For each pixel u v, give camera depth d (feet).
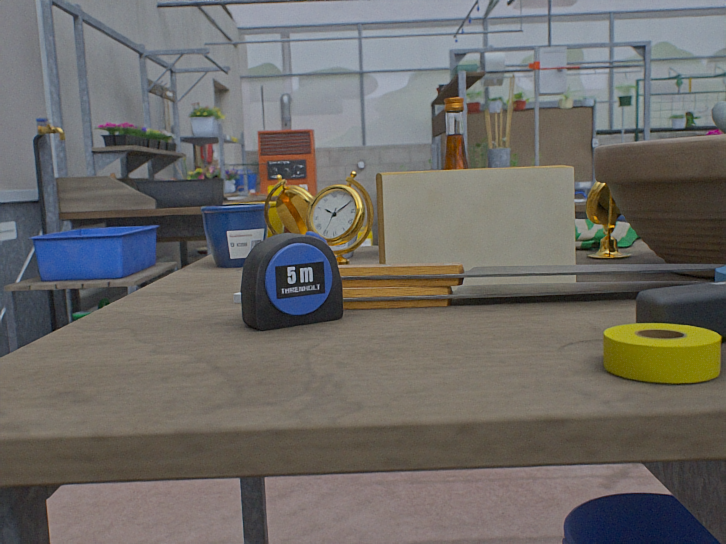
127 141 12.039
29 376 1.366
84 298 12.975
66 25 12.675
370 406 1.101
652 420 1.035
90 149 11.857
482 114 30.854
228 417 1.077
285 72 31.290
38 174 10.067
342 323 1.749
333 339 1.577
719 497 1.541
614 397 1.098
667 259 2.294
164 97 16.560
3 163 9.965
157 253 17.651
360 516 6.760
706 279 2.198
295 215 2.867
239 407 1.123
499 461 1.043
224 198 14.223
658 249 2.289
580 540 3.570
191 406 1.138
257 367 1.363
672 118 30.134
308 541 6.332
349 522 6.651
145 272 9.500
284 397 1.165
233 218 2.942
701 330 1.243
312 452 1.042
